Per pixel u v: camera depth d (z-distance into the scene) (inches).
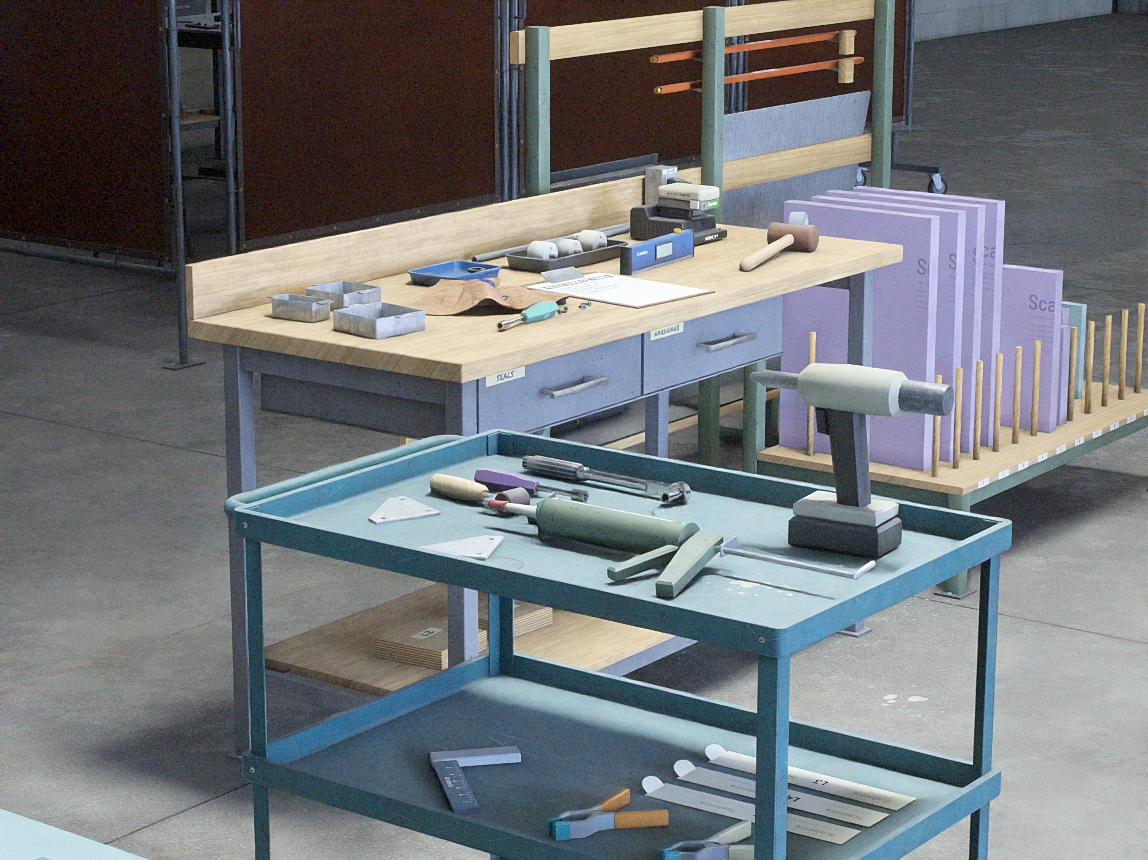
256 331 185.36
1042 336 253.84
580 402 189.38
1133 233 435.59
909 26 473.83
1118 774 194.47
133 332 354.13
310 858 179.01
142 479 278.11
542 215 220.73
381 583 241.59
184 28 425.27
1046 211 458.40
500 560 134.49
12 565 246.96
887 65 274.29
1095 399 269.83
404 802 135.32
